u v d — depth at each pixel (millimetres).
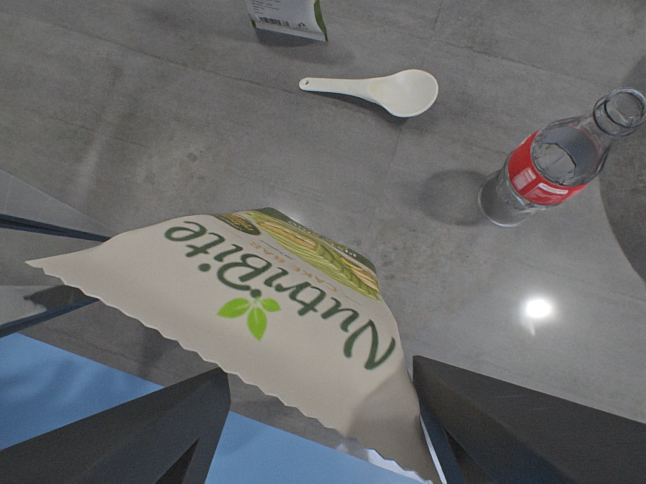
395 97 406
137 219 411
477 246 392
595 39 423
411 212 400
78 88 439
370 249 396
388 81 404
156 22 448
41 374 390
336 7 442
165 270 88
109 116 431
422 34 432
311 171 412
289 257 123
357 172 409
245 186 412
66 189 420
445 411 80
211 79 434
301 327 91
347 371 89
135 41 445
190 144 422
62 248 409
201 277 90
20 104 438
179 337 73
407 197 403
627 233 388
